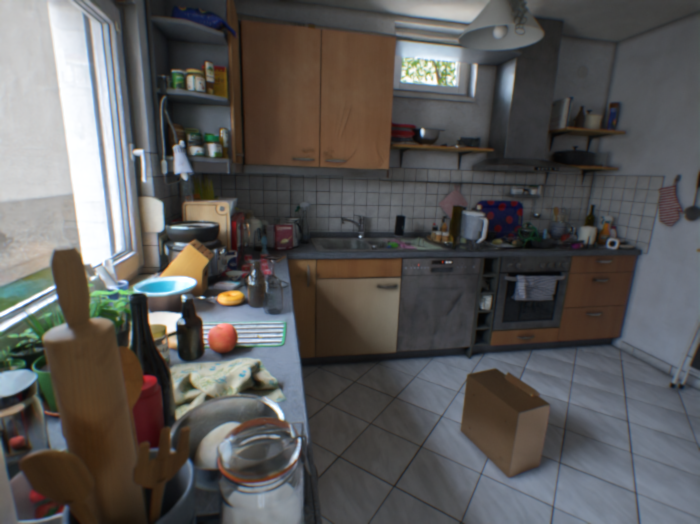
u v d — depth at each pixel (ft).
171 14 5.871
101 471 1.238
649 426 7.026
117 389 1.249
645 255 9.523
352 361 9.004
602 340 10.410
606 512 5.165
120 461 1.278
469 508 5.154
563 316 9.666
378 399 7.578
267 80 7.767
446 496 5.334
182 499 1.342
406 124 8.828
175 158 5.409
